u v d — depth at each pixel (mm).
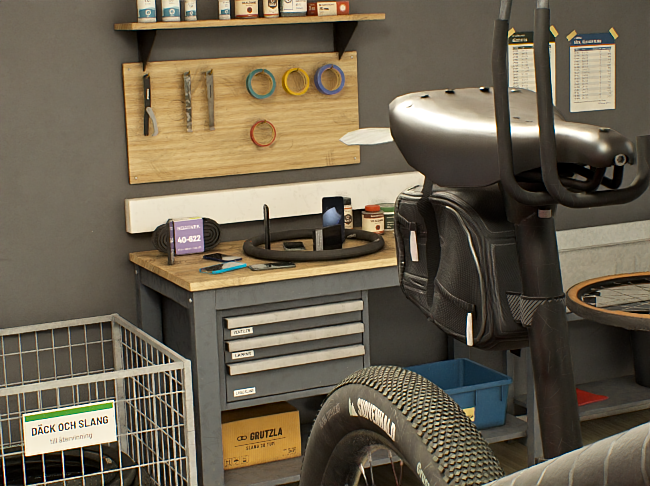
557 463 428
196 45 4597
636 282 4335
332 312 4279
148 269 4401
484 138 1043
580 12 5240
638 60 5389
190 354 4391
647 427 398
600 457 408
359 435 1454
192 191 4666
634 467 393
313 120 4805
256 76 4689
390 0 4885
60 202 4474
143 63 4504
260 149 4734
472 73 5073
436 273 1161
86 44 4436
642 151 960
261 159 4741
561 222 5342
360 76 4877
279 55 4715
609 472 402
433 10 4965
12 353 4450
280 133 4758
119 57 4489
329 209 4587
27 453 3768
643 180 960
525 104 1125
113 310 4605
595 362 5512
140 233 4607
